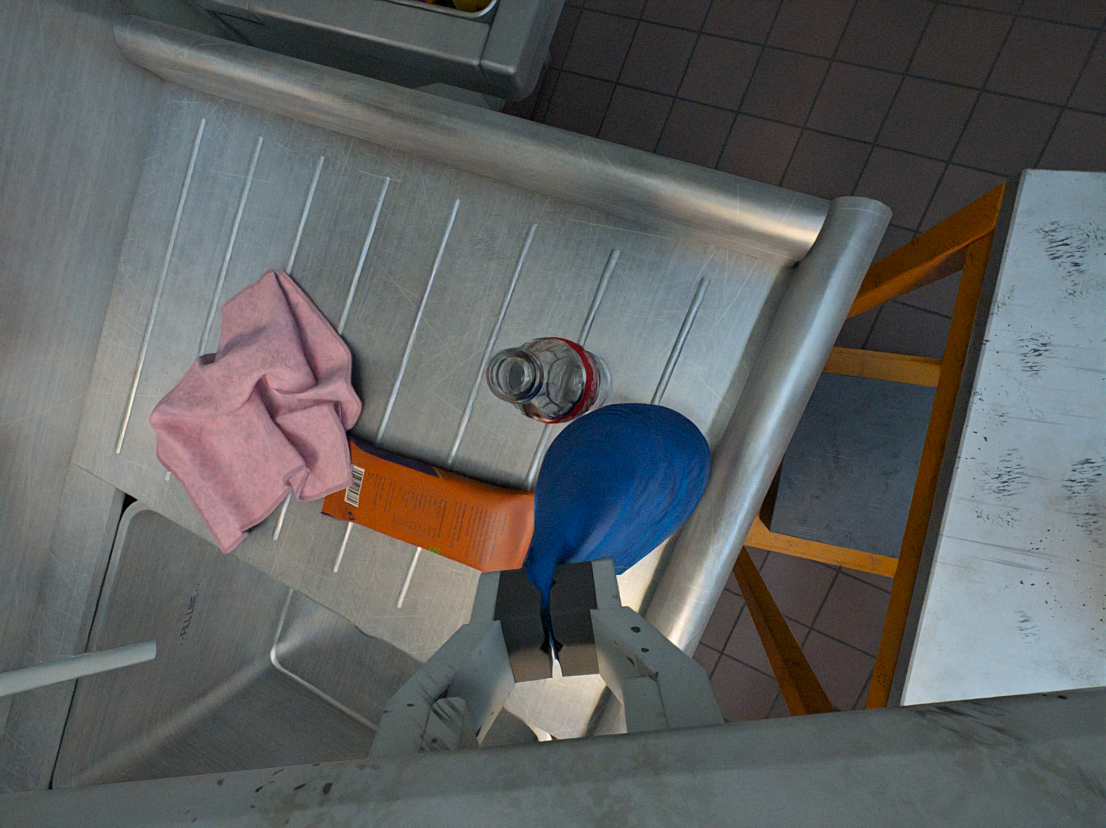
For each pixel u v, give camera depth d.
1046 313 0.271
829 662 1.133
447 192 0.385
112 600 0.519
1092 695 0.056
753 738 0.057
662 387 0.348
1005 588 0.281
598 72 1.210
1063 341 0.269
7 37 0.354
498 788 0.055
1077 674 0.274
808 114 1.098
